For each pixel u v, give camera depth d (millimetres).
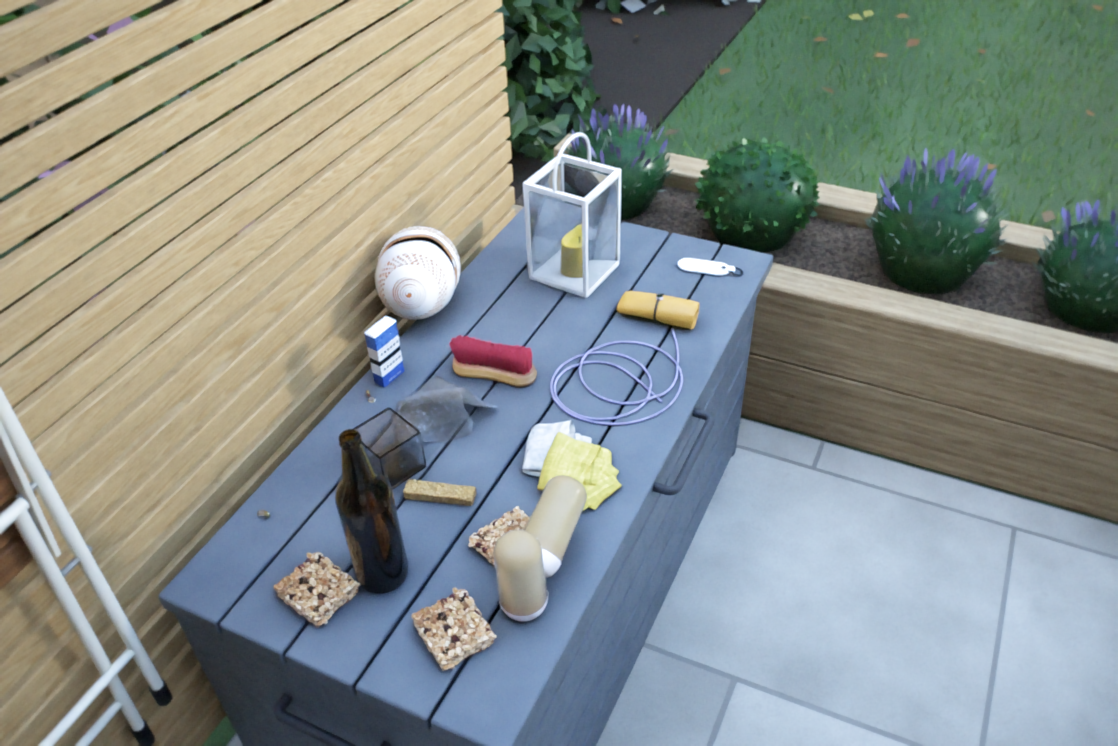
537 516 1264
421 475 1440
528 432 1502
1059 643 1802
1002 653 1791
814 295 2017
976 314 1953
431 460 1460
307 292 1583
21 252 1059
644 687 1763
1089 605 1866
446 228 1946
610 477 1406
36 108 1021
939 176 1997
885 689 1743
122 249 1187
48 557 1114
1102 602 1870
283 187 1442
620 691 1716
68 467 1201
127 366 1263
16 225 1038
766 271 1833
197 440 1415
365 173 1653
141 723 1399
